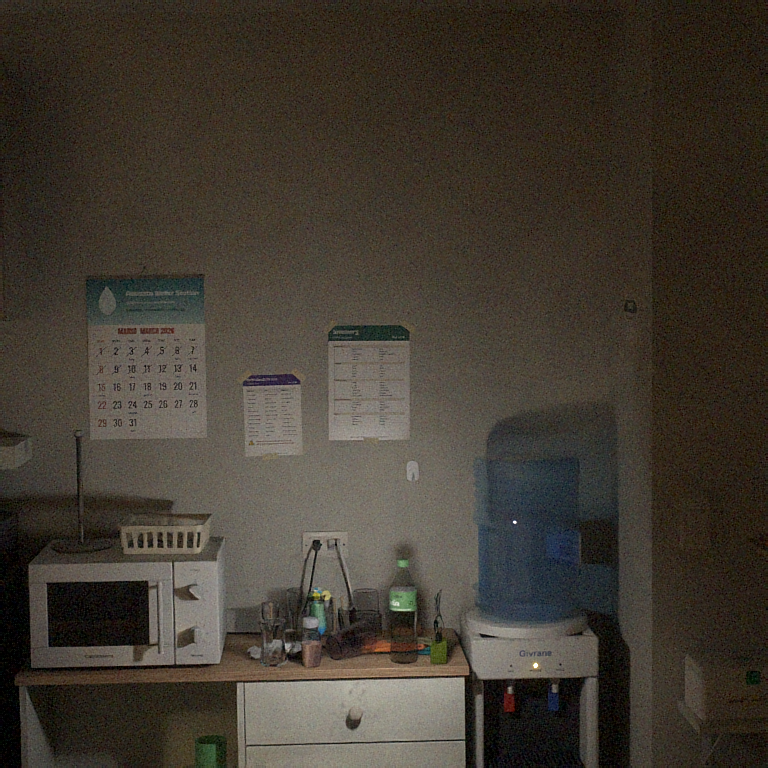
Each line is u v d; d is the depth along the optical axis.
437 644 3.728
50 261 4.031
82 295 4.041
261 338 4.071
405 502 4.119
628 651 3.939
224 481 4.092
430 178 4.064
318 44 4.026
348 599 4.129
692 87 3.581
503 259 4.088
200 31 4.009
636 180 3.758
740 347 3.628
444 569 4.136
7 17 3.983
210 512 4.095
